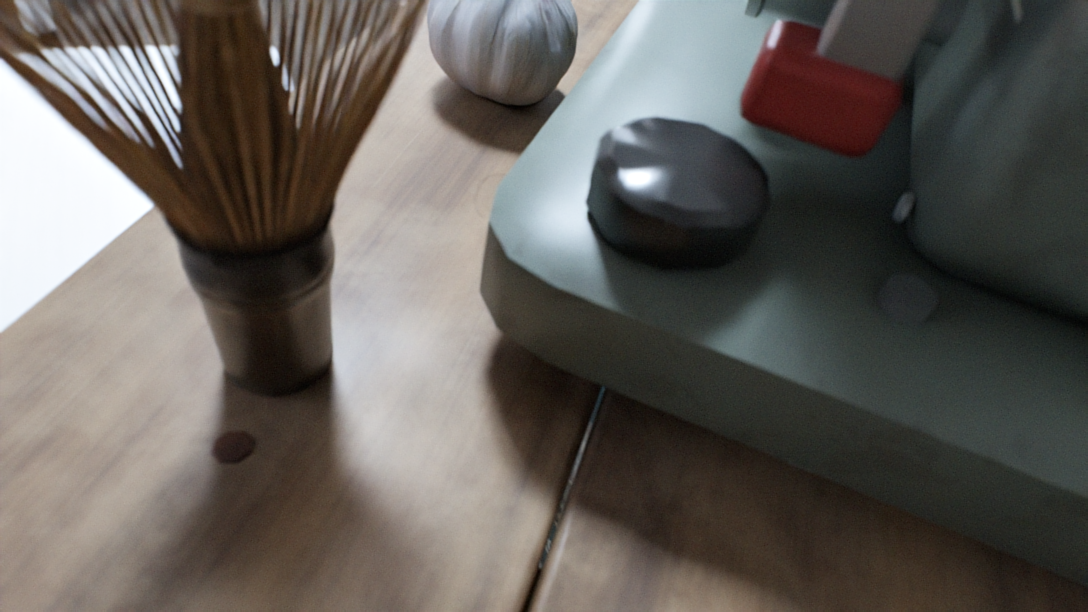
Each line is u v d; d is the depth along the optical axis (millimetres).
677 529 155
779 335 137
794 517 161
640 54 198
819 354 136
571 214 147
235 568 135
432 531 146
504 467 158
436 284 191
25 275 928
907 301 140
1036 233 133
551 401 172
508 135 243
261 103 89
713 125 180
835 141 140
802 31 141
